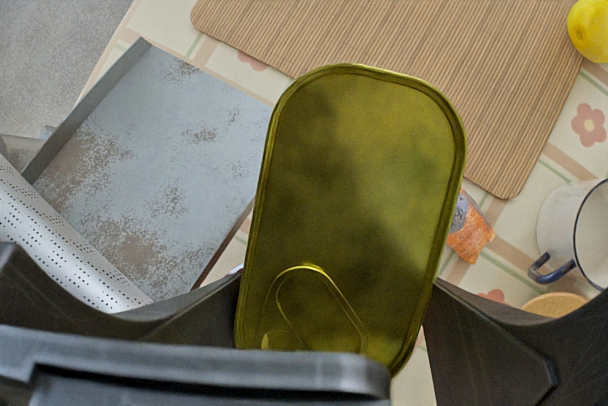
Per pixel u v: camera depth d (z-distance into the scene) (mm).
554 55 343
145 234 260
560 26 341
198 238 263
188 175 275
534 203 356
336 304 138
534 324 68
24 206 186
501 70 351
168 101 291
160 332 85
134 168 273
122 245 256
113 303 179
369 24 364
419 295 138
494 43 350
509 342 76
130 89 291
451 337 114
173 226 264
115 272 193
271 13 374
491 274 363
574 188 311
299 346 139
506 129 353
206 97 294
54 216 195
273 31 374
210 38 386
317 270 133
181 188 272
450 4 354
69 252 183
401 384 376
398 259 135
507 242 360
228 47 384
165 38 391
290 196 129
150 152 278
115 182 269
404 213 131
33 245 177
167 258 257
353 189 129
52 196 261
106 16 1218
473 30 352
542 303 326
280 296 137
